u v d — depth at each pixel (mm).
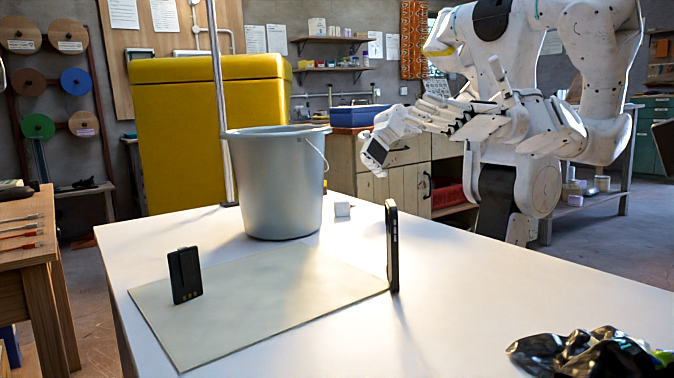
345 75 4833
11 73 3220
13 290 865
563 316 655
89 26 3441
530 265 847
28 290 871
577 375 463
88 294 2508
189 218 1316
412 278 813
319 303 724
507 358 560
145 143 2365
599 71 939
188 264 744
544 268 830
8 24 3039
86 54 3457
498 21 1049
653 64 4710
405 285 785
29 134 3217
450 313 679
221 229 1186
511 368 540
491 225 1199
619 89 967
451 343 599
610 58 896
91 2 3424
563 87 5574
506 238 1164
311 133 997
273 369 561
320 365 564
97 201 3659
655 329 611
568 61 5472
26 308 882
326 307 709
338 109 1966
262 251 998
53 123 3288
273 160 996
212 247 1043
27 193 1414
